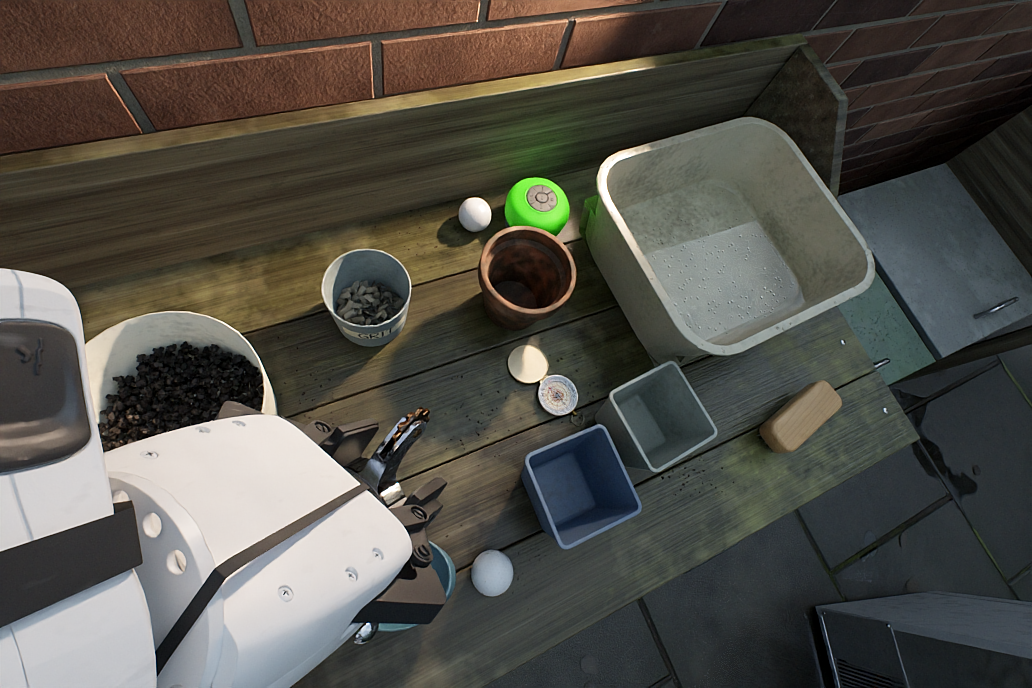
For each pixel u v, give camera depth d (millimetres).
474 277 624
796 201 665
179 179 451
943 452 1730
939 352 1087
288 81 474
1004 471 1754
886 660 1215
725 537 573
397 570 199
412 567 222
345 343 562
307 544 168
